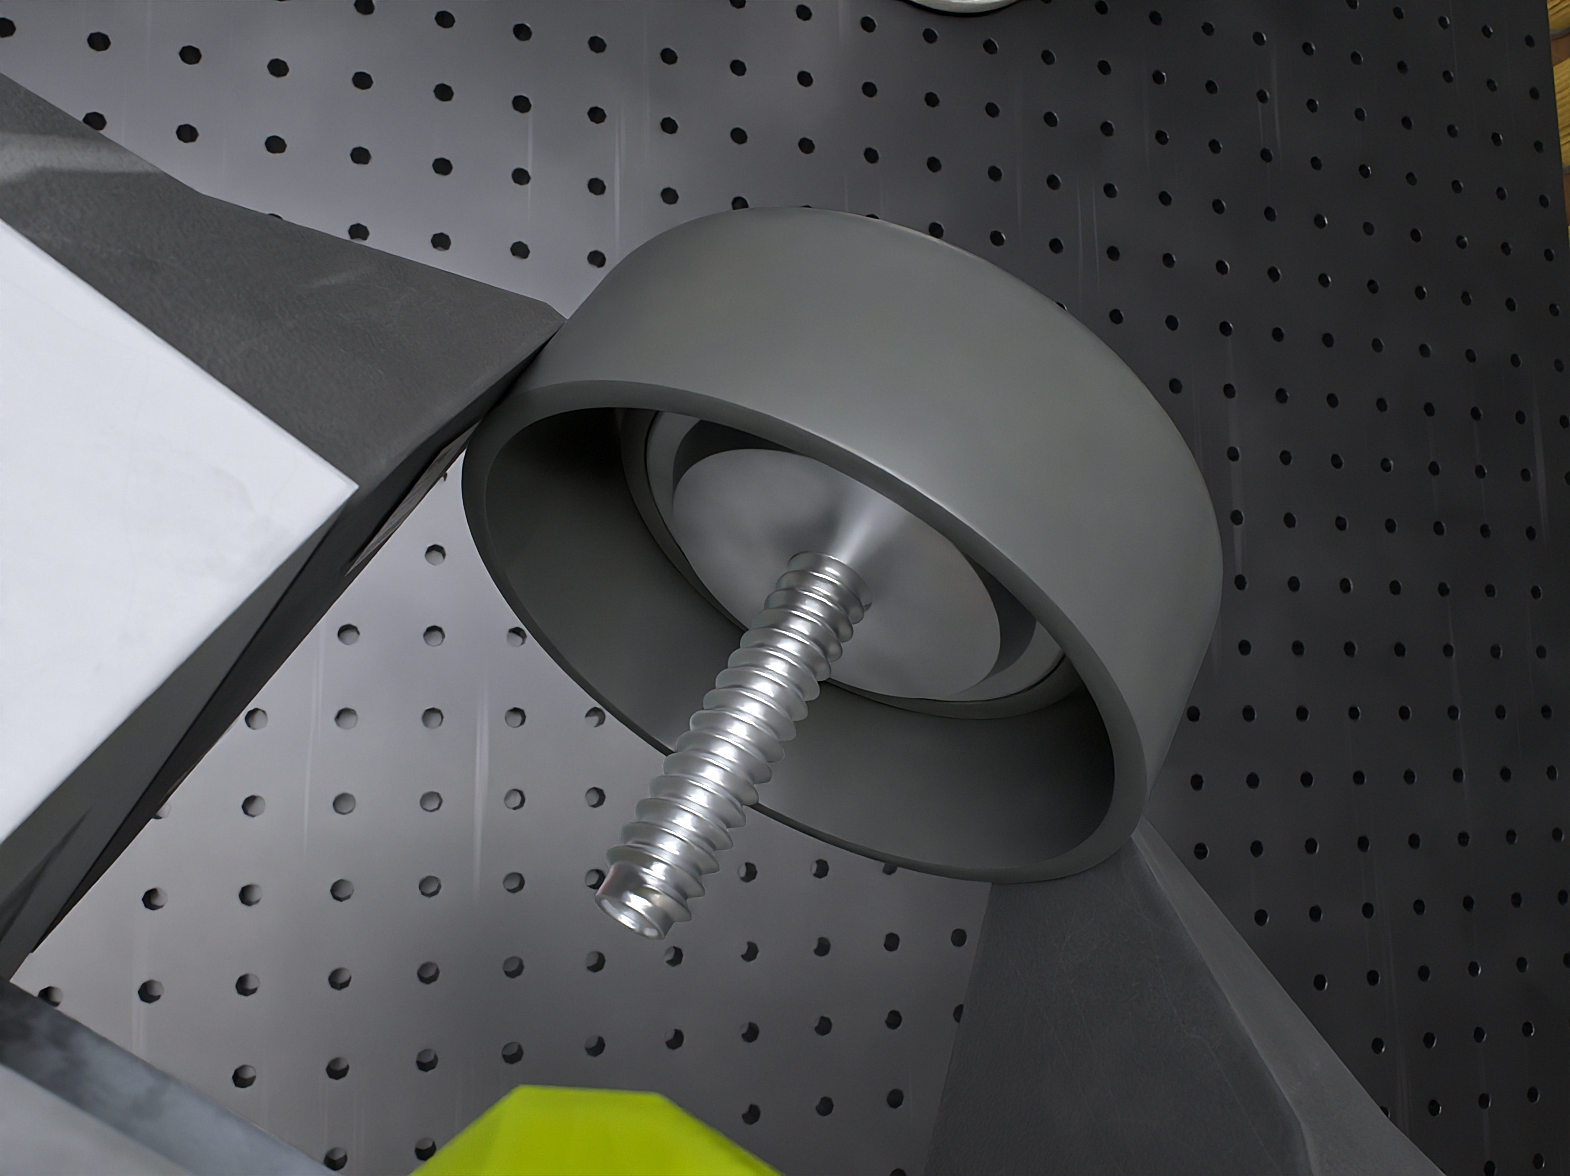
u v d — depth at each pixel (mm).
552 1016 383
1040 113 479
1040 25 484
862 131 454
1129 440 83
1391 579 507
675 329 82
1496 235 548
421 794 379
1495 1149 490
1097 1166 81
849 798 123
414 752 380
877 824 121
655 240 94
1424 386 524
